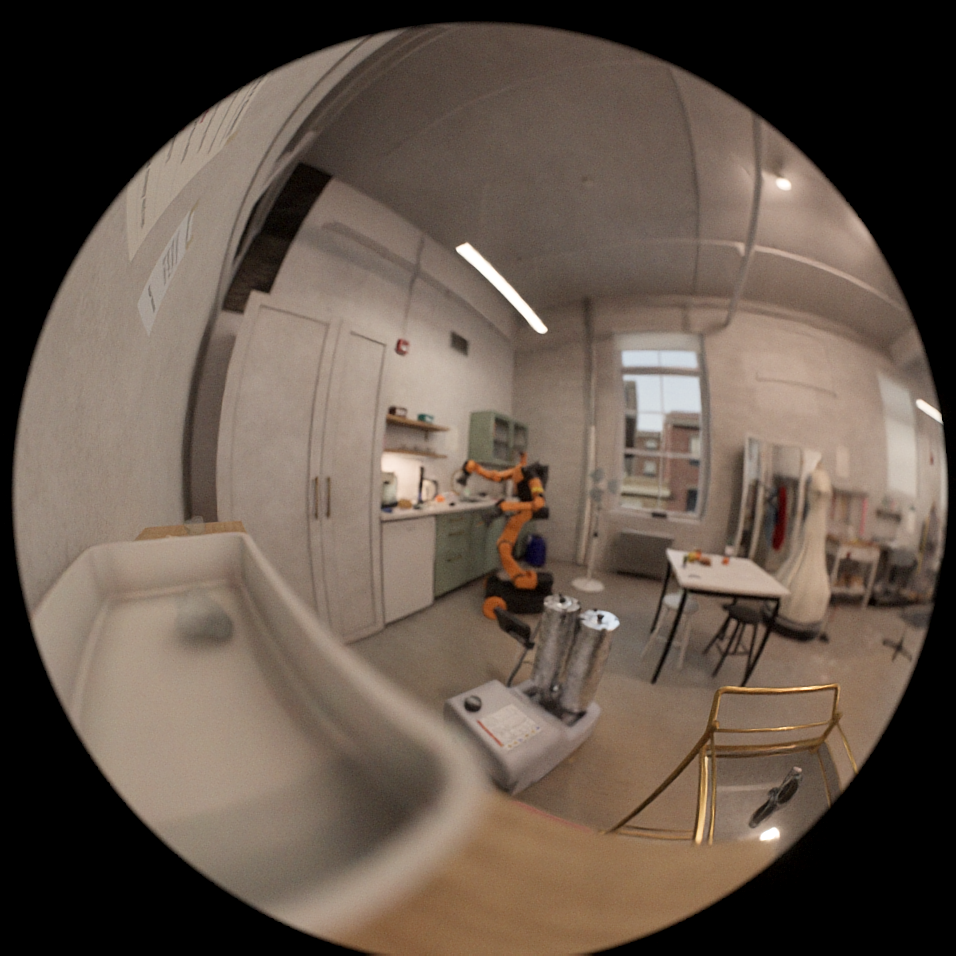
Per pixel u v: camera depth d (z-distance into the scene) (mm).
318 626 112
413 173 1273
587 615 935
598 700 1169
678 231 1432
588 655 847
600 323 3338
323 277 1523
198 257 216
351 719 85
